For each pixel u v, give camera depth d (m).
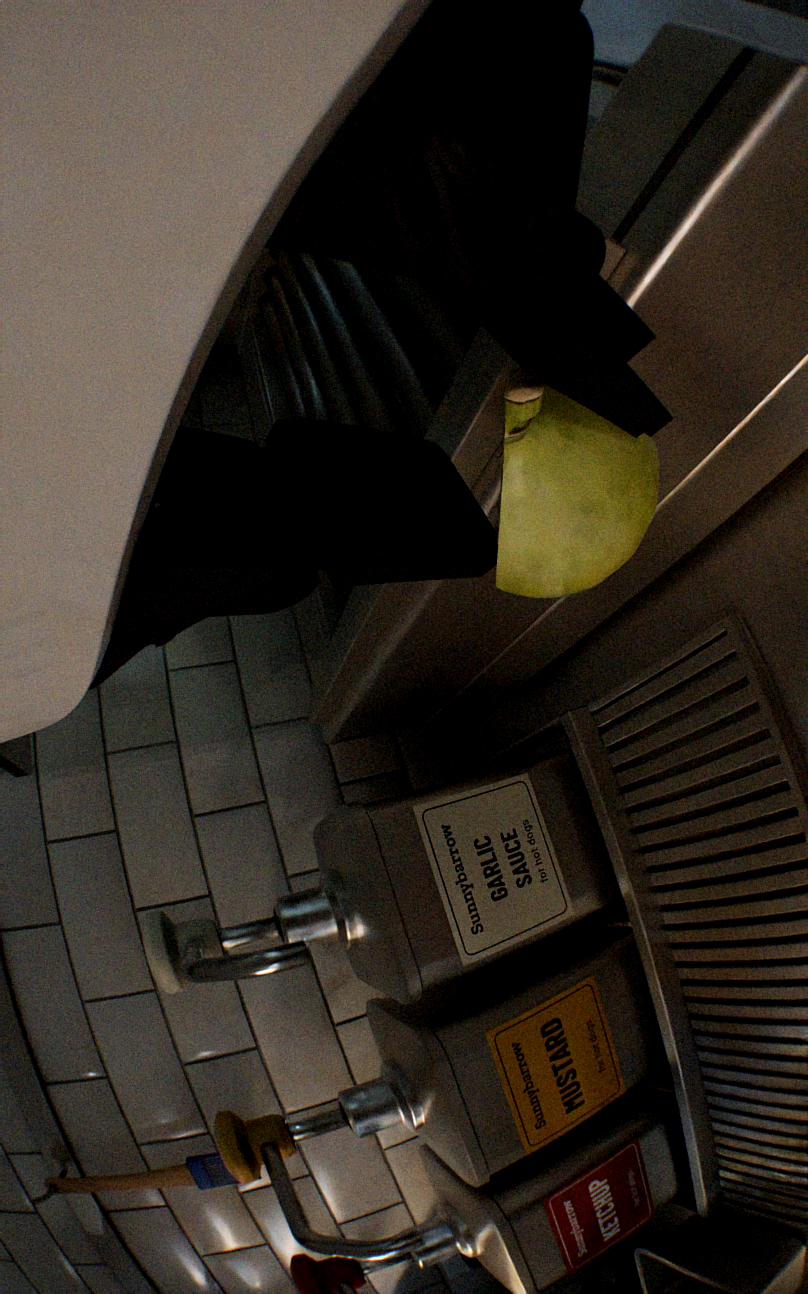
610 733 0.323
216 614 0.070
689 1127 0.234
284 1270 0.271
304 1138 0.241
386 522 0.078
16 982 0.328
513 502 0.075
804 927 0.195
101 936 0.378
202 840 0.449
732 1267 0.139
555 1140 0.263
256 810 0.477
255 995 0.404
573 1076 0.253
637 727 0.301
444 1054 0.239
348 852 0.288
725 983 0.252
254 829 0.468
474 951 0.271
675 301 0.090
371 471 0.082
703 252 0.075
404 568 0.080
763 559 0.216
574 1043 0.263
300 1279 0.176
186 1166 0.277
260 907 0.440
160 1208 0.272
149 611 0.060
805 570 0.195
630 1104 0.273
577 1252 0.189
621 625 0.318
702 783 0.269
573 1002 0.274
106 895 0.395
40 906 0.367
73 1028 0.332
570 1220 0.203
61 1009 0.335
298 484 0.073
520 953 0.363
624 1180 0.224
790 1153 0.167
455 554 0.087
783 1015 0.200
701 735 0.267
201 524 0.071
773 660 0.221
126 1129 0.305
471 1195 0.221
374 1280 0.284
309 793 0.500
